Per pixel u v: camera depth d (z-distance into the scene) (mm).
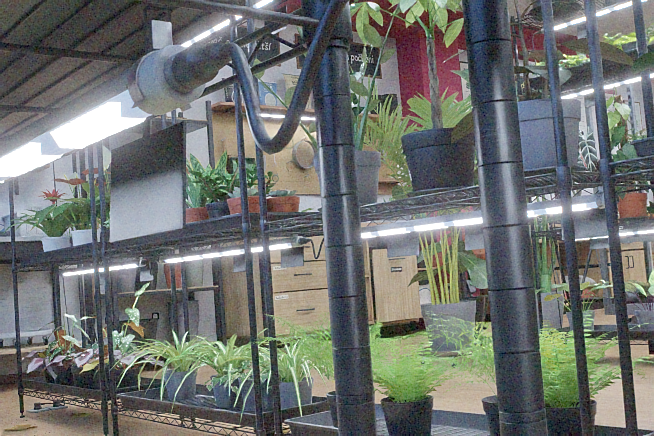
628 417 1316
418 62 7337
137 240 2738
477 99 339
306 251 5827
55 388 3347
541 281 4949
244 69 362
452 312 4352
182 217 563
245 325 5825
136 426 3186
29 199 5331
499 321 331
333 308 414
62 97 626
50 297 5348
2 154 591
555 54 1427
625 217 3896
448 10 7532
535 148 1560
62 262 3519
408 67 7437
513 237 331
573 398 1655
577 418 1592
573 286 1397
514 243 331
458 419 2002
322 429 1950
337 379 413
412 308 6403
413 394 1859
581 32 4336
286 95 2032
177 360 2850
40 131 528
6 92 597
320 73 421
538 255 4966
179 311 5577
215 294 6062
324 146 420
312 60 321
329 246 416
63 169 5494
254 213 2259
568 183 1406
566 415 1594
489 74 336
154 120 5464
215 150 6215
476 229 1983
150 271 3066
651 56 1313
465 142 1804
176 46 415
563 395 1594
